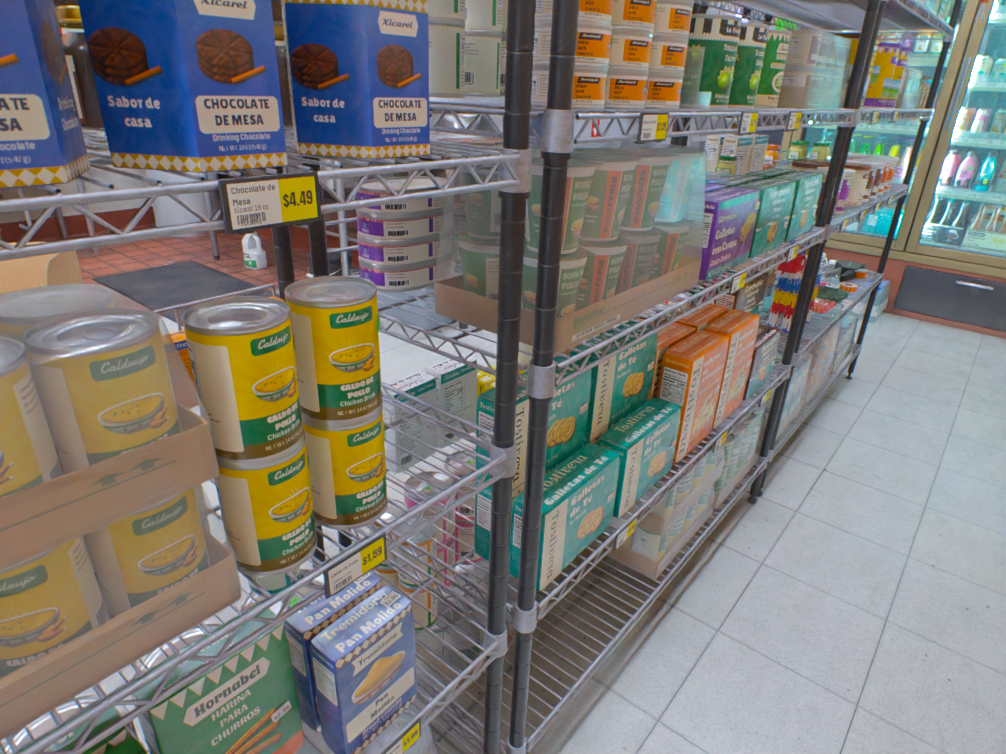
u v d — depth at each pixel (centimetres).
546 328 70.9
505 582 82.7
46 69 31.8
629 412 116.5
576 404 99.0
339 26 44.4
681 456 126.8
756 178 132.9
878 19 141.7
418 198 50.6
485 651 83.9
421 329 83.5
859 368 294.3
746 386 150.8
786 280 185.3
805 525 185.1
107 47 36.0
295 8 44.4
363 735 69.8
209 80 37.1
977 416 254.1
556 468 97.2
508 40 56.0
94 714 41.7
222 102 38.0
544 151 63.0
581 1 61.6
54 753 40.5
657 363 121.8
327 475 56.6
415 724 74.1
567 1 57.3
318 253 94.3
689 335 129.9
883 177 210.7
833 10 189.6
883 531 183.9
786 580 163.8
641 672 136.2
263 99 39.9
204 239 466.4
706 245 106.1
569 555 96.9
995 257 331.5
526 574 86.2
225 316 47.0
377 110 46.9
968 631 150.2
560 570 95.9
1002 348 326.4
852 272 247.4
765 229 125.6
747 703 130.2
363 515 59.2
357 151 47.9
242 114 39.2
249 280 379.5
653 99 78.7
